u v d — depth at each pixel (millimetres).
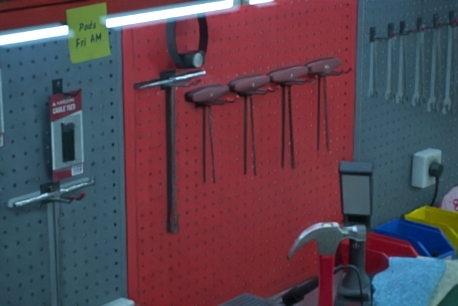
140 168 2183
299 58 2502
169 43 2148
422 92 2878
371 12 2682
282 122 2494
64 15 1620
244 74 2370
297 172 2568
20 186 1966
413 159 2929
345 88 2655
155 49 2159
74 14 1633
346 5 2602
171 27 2138
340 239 2032
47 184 2009
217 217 2382
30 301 2028
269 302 2315
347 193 2390
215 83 2305
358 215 2444
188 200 2304
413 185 2945
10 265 1979
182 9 1838
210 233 2374
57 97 1966
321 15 2536
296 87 2512
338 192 2706
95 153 2087
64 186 2043
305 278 2662
